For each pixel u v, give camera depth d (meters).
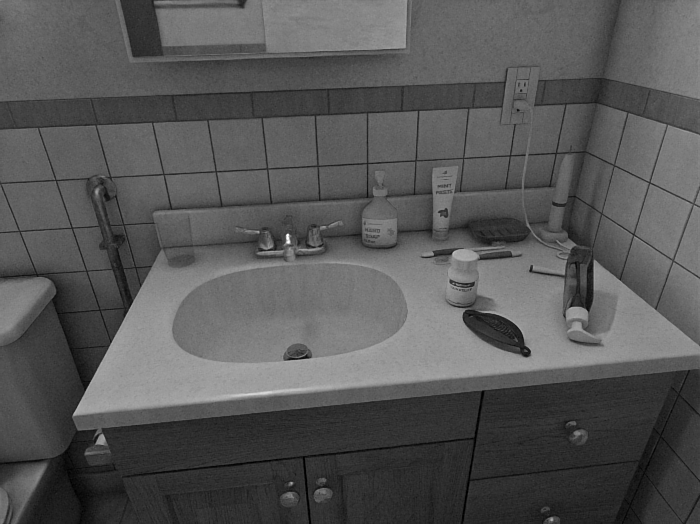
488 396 0.711
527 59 0.944
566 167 0.945
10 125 0.893
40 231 0.999
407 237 1.052
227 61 0.884
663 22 0.809
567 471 0.825
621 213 0.948
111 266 1.012
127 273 1.069
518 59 0.942
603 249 1.014
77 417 0.612
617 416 0.768
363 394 0.650
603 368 0.679
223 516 0.780
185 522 0.785
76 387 1.118
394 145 0.996
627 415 0.770
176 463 0.705
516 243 1.015
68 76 0.866
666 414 0.865
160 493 0.734
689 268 0.789
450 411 0.718
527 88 0.967
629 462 0.834
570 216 1.129
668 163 0.818
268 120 0.942
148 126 0.922
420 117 0.973
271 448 0.713
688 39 0.761
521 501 0.853
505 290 0.850
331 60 0.903
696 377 0.791
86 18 0.825
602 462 0.824
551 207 1.001
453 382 0.658
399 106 0.958
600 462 0.823
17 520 0.929
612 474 0.845
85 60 0.856
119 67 0.868
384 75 0.928
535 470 0.813
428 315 0.786
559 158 1.053
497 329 0.724
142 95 0.896
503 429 0.752
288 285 0.981
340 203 1.024
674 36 0.788
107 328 1.134
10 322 0.881
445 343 0.721
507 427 0.751
